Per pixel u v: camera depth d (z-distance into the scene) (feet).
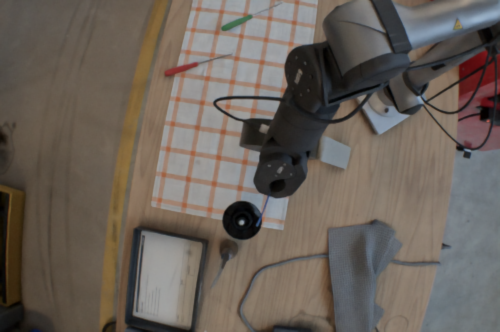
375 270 2.432
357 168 2.536
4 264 4.958
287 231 2.511
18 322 5.304
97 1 5.681
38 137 5.534
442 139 2.548
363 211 2.518
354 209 2.519
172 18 2.609
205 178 2.531
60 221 5.446
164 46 2.595
